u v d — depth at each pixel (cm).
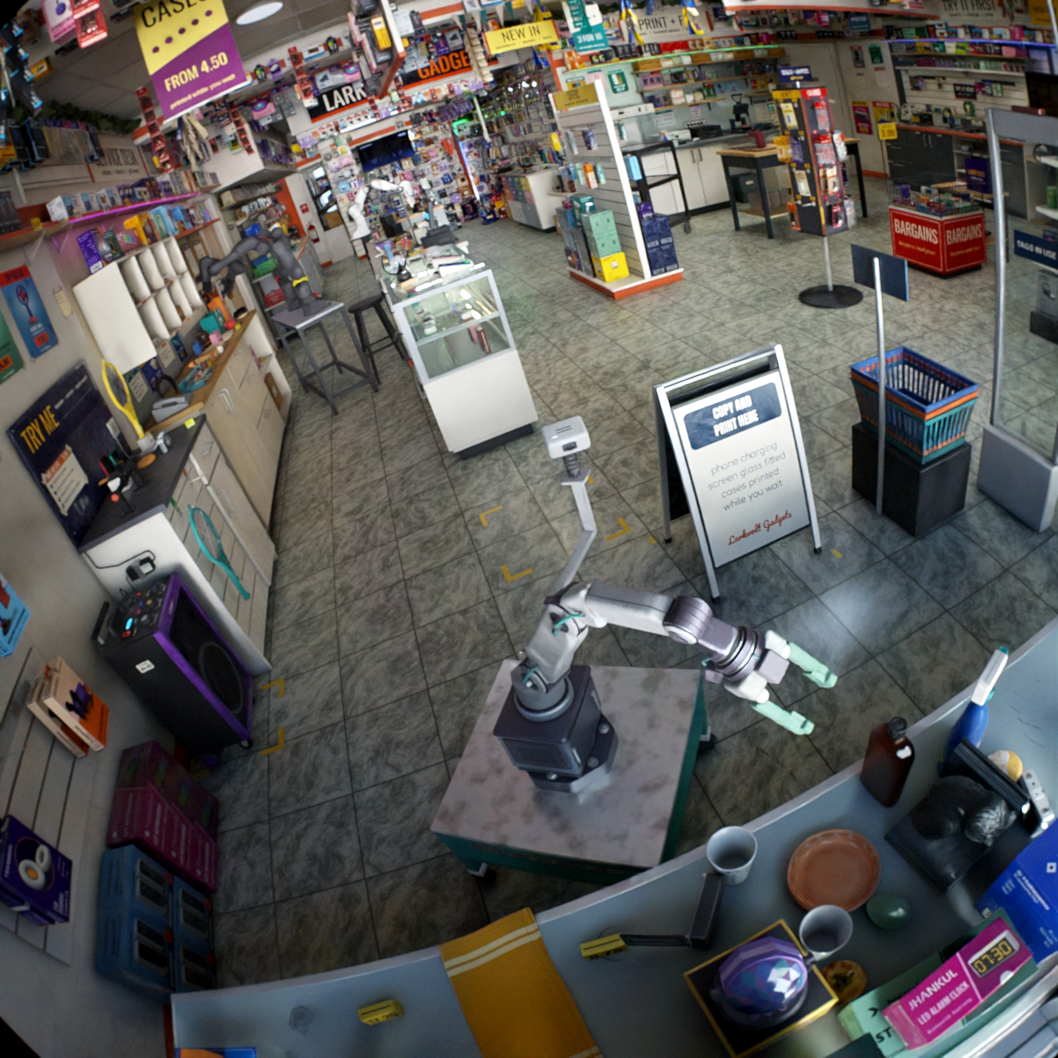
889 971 70.2
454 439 336.5
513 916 96.8
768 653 73.7
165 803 166.1
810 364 336.3
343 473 377.7
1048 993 53.9
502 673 172.2
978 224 374.9
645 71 617.0
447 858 166.2
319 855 174.4
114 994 108.6
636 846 122.3
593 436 331.6
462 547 284.9
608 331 445.6
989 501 214.8
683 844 152.8
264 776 205.2
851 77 663.4
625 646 215.1
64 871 107.7
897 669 174.1
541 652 111.9
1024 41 366.7
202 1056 66.2
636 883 97.4
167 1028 118.2
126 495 220.5
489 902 152.2
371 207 1039.4
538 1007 82.0
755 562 229.1
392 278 393.9
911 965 69.5
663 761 137.5
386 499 337.5
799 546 228.9
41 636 158.0
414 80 660.3
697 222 664.9
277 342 694.9
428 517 312.0
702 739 169.7
